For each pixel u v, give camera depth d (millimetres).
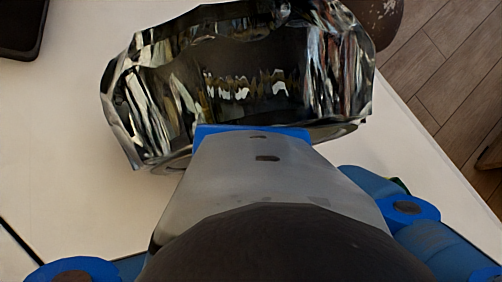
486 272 90
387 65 1300
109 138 280
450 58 1386
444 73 1367
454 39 1406
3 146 259
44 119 269
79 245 263
